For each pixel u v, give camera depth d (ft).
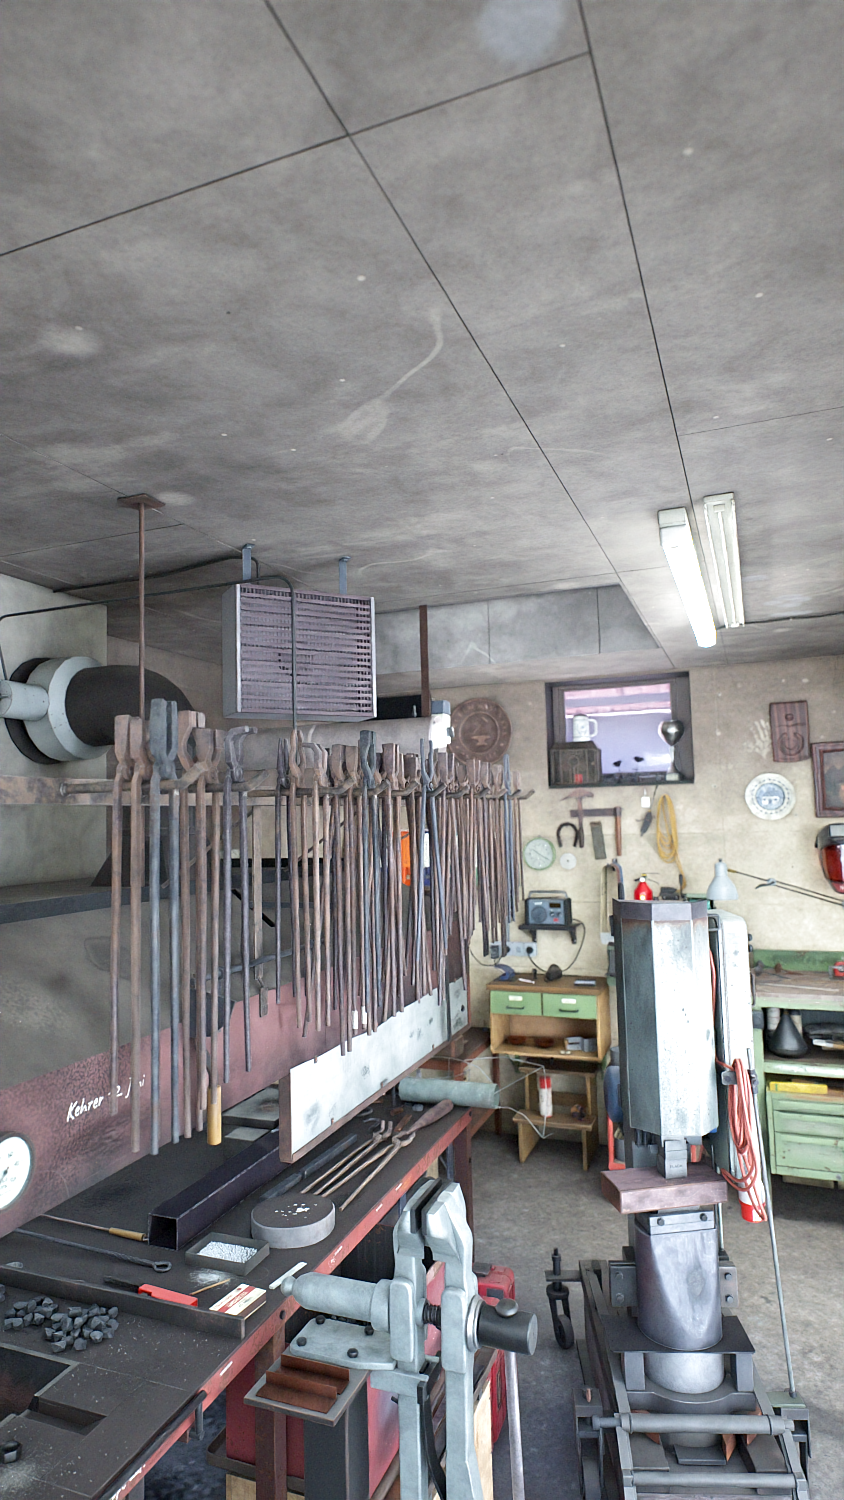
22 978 4.891
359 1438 5.685
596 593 14.191
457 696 17.393
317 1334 5.863
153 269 4.025
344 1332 5.878
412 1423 5.508
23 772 8.888
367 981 6.133
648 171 3.490
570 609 14.333
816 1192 13.595
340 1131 9.614
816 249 4.008
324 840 5.856
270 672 7.878
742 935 7.823
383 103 3.122
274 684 7.882
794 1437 7.358
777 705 15.095
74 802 4.533
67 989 5.030
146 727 4.271
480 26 2.828
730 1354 7.509
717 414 5.661
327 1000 5.770
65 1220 7.549
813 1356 9.550
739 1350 7.336
